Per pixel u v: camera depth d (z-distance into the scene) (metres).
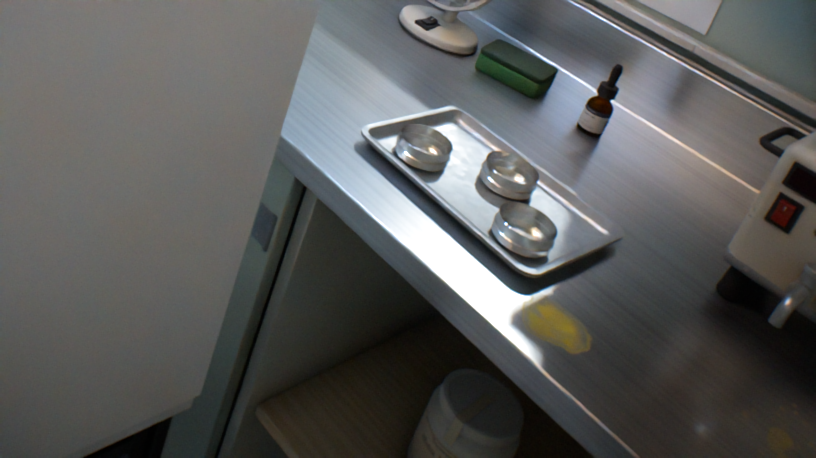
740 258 0.863
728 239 0.991
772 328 0.862
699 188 1.081
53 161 0.558
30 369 0.643
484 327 0.772
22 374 0.640
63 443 0.713
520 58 1.221
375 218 0.863
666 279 0.892
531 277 0.840
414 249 0.834
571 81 1.274
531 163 1.003
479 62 1.225
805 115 1.066
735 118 1.122
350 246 1.069
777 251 0.837
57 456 0.717
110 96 0.562
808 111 1.062
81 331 0.658
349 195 0.887
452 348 1.287
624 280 0.873
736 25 1.131
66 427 0.705
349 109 1.042
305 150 0.940
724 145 1.135
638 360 0.772
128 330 0.694
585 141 1.118
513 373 0.753
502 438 1.002
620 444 0.683
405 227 0.861
